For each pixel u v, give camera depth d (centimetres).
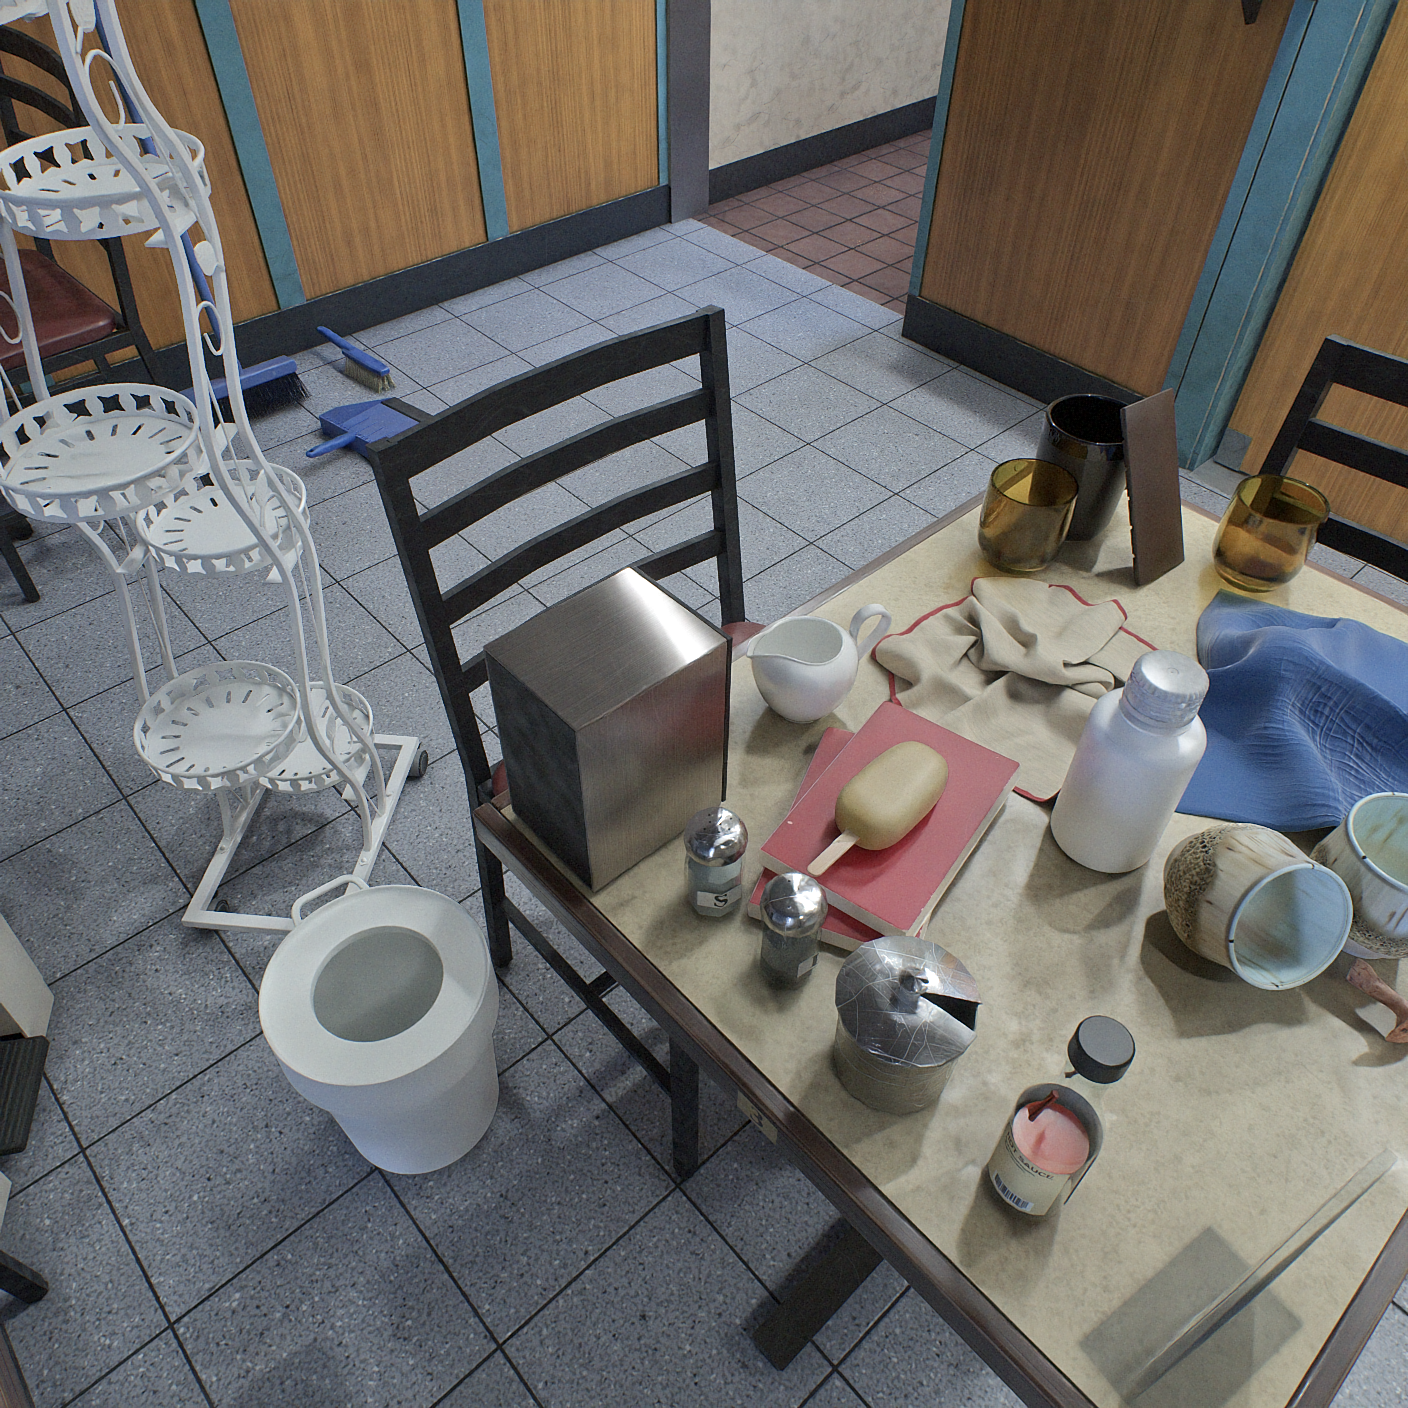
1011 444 253.5
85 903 163.8
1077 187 234.5
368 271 282.9
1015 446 252.9
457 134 279.0
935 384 272.4
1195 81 207.0
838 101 363.4
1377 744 84.0
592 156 309.5
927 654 91.0
